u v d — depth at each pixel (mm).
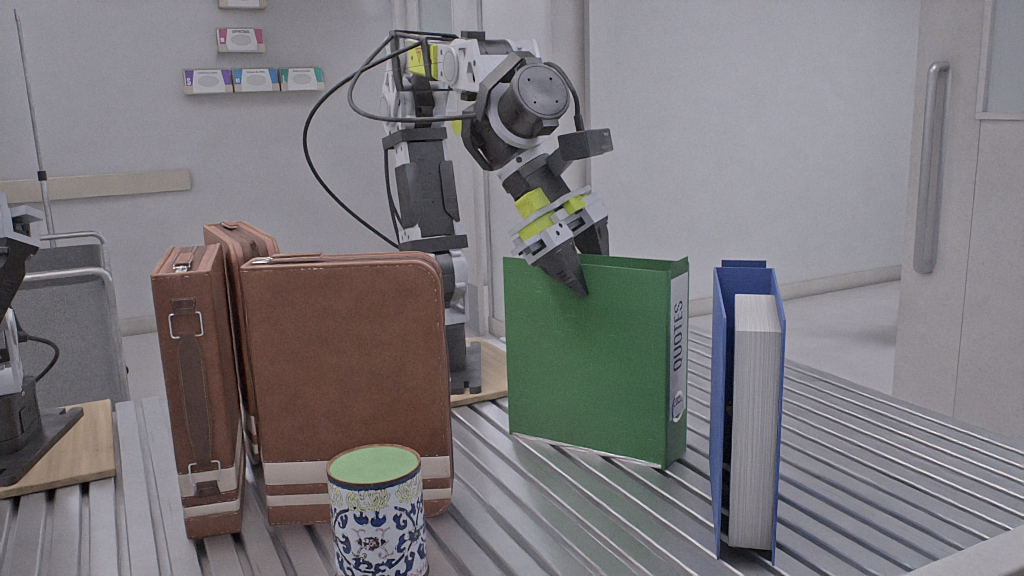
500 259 4344
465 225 4475
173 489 876
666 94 4406
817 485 841
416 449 784
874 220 5314
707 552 729
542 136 867
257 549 754
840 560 706
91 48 4394
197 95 4675
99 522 810
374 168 5219
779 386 673
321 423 773
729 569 704
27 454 924
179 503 845
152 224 4698
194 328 736
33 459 917
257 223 4960
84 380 2322
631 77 4288
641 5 4233
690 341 1337
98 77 4435
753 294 849
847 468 876
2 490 862
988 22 1714
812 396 1083
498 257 4363
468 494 850
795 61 4764
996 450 906
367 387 768
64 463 922
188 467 758
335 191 5136
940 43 1821
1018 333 1750
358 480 659
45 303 2246
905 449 920
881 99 5136
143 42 4500
